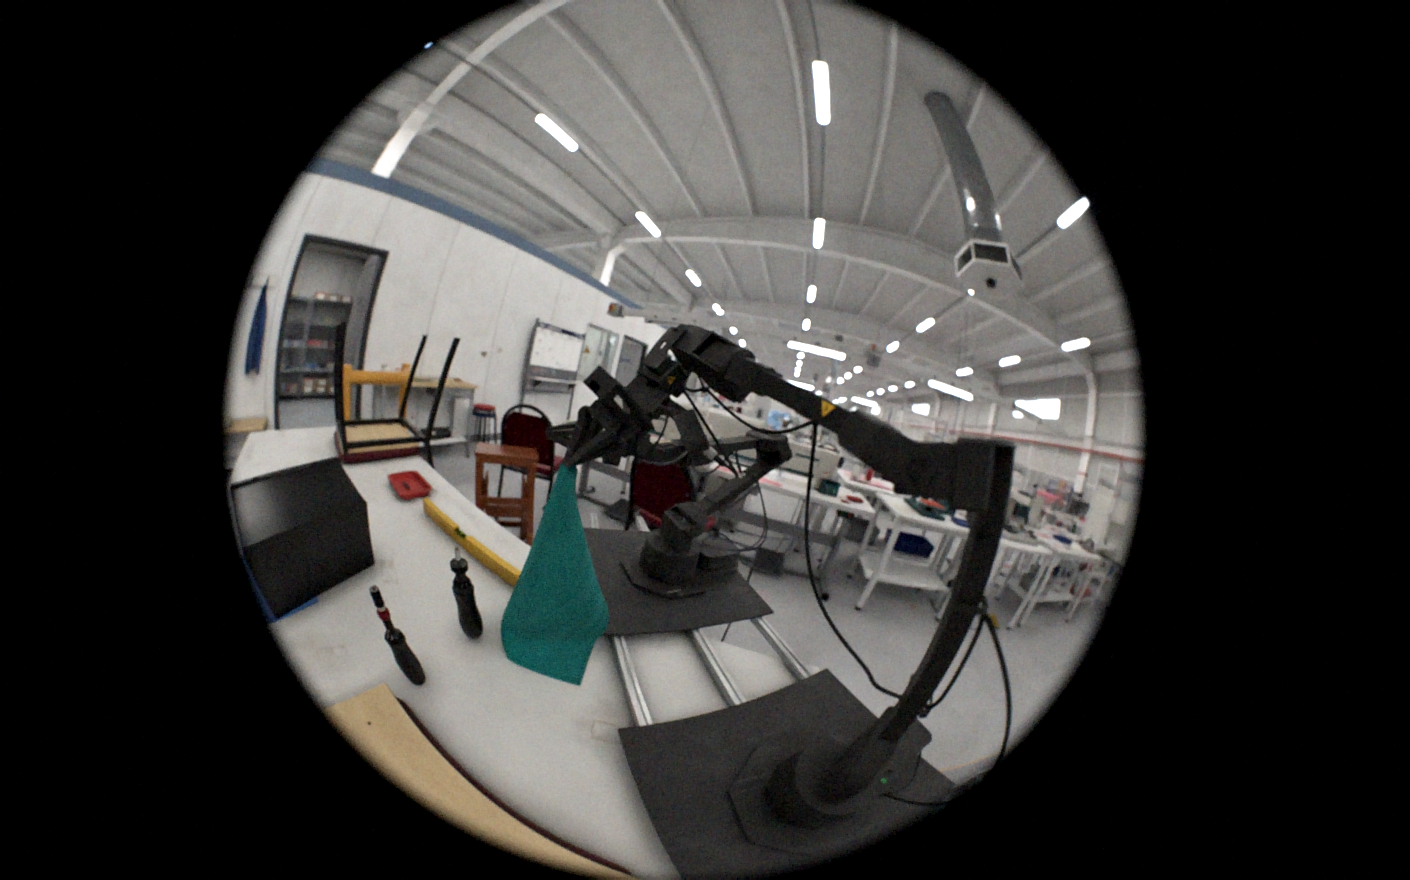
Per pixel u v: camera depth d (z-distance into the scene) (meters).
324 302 2.160
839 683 0.336
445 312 2.516
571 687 0.301
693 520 0.613
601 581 0.551
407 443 0.805
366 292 1.581
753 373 0.264
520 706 0.234
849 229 7.191
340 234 0.923
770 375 0.253
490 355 3.336
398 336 2.040
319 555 0.181
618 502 2.701
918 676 0.118
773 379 0.250
